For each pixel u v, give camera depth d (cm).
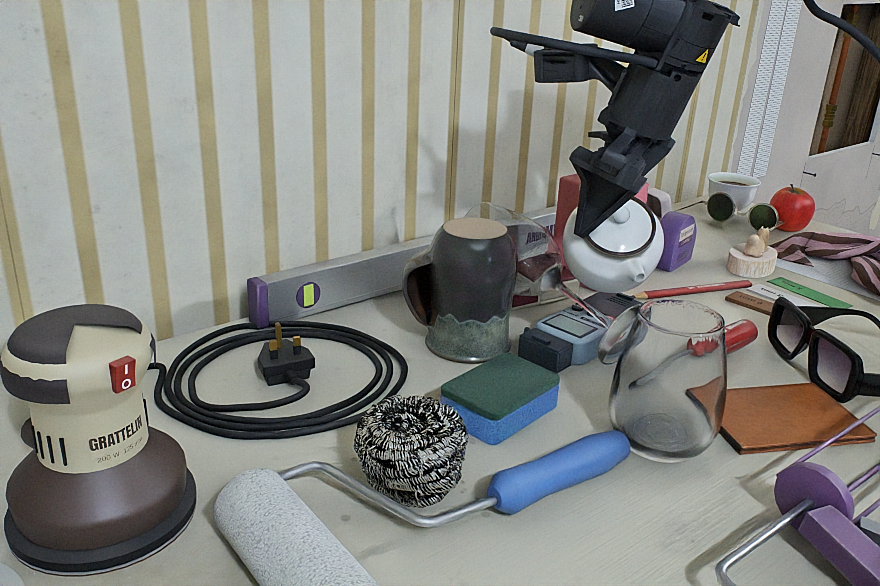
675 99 63.4
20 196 71.2
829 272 105.2
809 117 158.3
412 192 99.9
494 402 66.1
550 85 109.0
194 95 78.1
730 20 61.3
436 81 96.4
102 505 50.7
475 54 98.8
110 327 51.1
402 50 91.8
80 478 50.9
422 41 93.1
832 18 65.6
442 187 102.8
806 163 164.1
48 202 72.9
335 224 94.1
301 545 47.0
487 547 54.9
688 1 58.8
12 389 48.1
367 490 55.5
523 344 79.0
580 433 68.2
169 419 67.7
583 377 77.1
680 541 56.2
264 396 71.7
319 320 86.3
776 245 111.3
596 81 114.7
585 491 60.9
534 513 58.4
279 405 69.1
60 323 50.5
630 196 63.3
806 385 75.6
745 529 57.6
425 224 103.1
